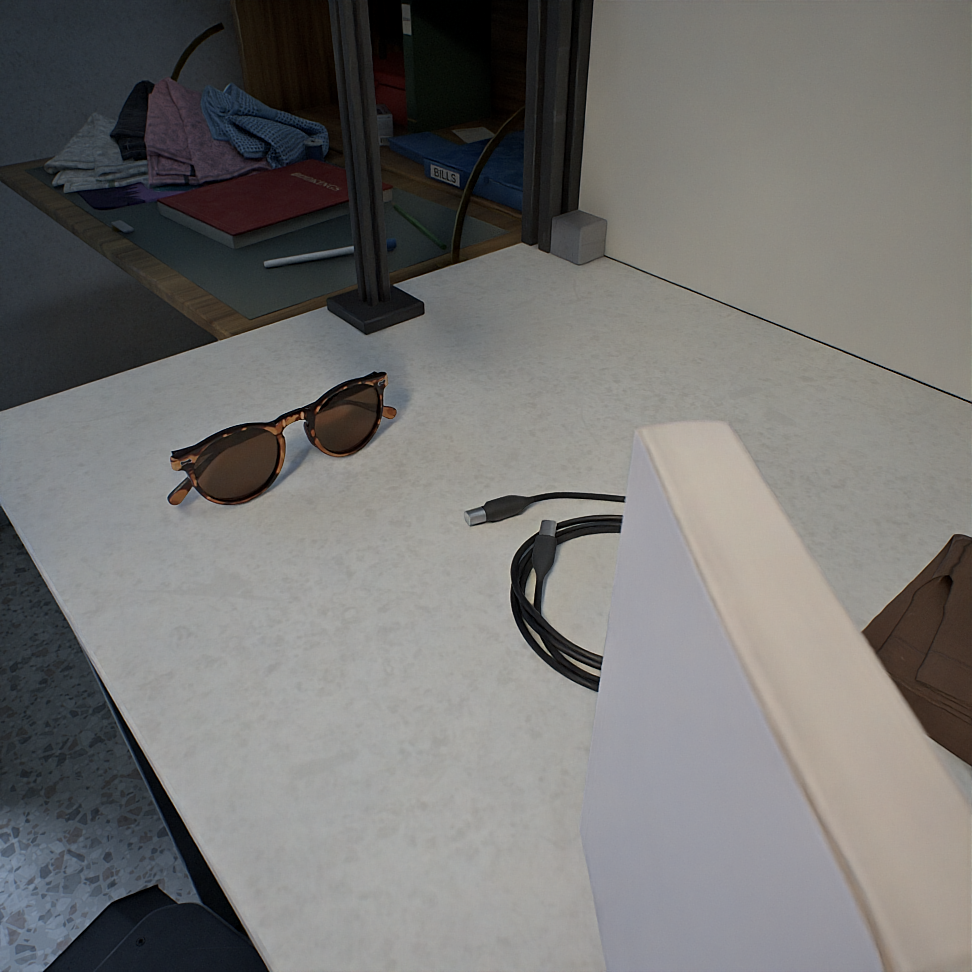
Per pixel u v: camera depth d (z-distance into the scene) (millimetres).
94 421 541
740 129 611
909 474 494
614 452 512
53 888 1038
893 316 578
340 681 368
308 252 904
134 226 969
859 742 126
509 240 935
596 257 762
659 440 192
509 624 396
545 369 597
